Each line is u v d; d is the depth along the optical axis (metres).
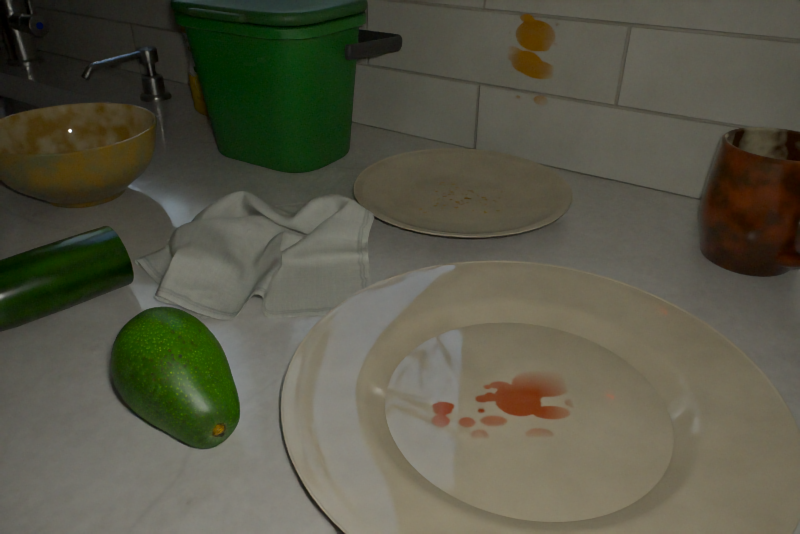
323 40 0.613
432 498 0.296
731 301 0.468
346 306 0.421
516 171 0.652
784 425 0.330
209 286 0.457
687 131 0.600
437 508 0.290
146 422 0.359
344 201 0.513
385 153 0.727
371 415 0.346
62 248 0.438
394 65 0.751
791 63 0.534
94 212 0.590
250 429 0.355
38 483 0.323
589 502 0.306
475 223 0.561
